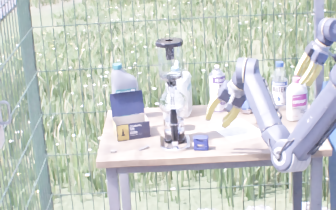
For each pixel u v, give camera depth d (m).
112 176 2.787
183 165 2.778
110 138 2.941
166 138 2.848
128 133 2.903
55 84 6.089
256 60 2.514
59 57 6.963
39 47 6.960
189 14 8.703
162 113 3.181
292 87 2.965
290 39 7.012
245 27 7.503
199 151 2.769
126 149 2.826
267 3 8.737
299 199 3.325
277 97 3.116
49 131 5.105
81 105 5.646
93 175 4.347
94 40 7.666
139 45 6.856
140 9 8.937
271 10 7.961
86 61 6.614
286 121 3.009
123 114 2.973
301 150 2.288
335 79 2.127
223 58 6.657
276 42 7.048
